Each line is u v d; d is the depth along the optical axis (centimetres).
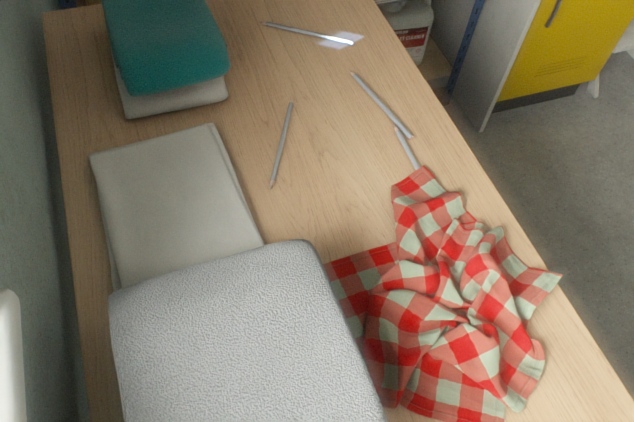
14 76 76.3
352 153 85.6
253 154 84.3
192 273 59.4
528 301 70.4
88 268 71.7
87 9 101.5
